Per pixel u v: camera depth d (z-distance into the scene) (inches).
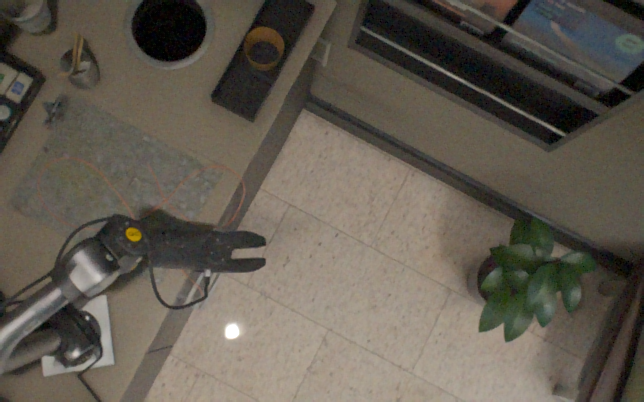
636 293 85.77
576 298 80.08
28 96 64.02
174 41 91.79
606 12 44.64
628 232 88.35
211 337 98.70
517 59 55.39
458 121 82.31
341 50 79.97
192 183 65.23
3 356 43.05
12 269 63.06
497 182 94.98
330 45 72.37
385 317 100.73
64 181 64.47
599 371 84.55
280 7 68.23
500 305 90.40
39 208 63.96
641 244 89.98
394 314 100.88
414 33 66.25
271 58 67.41
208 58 67.16
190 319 98.87
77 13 66.95
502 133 79.31
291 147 103.48
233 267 50.75
